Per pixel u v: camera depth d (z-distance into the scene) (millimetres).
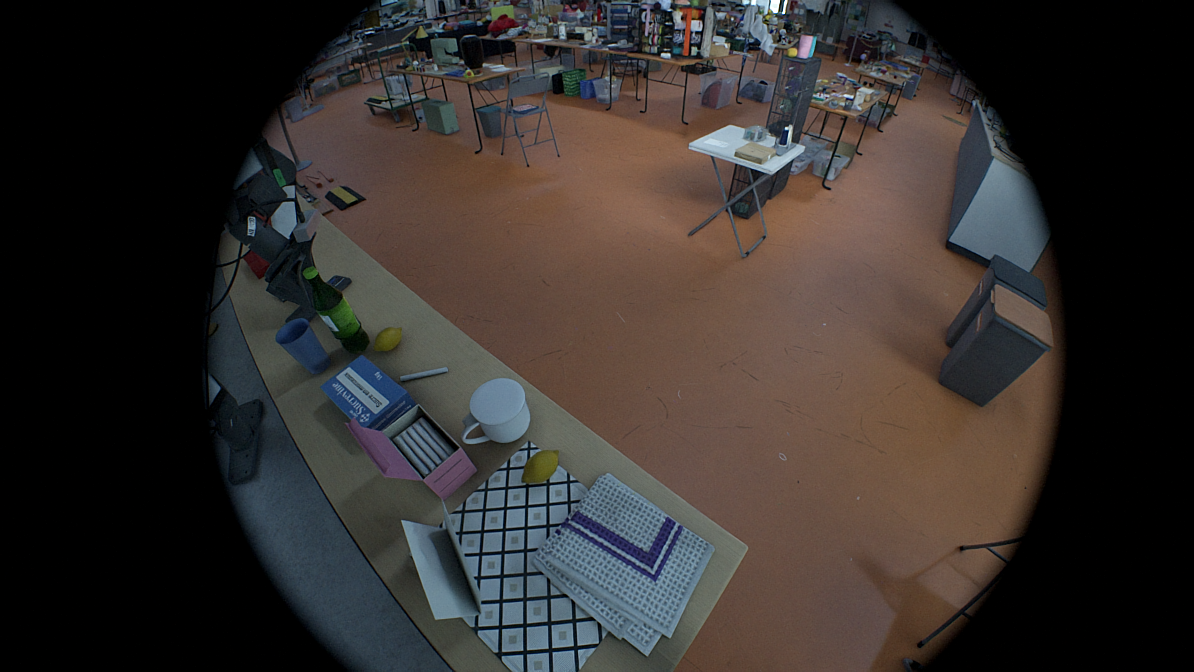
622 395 1866
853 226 3092
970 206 2646
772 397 1886
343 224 2911
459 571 534
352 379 711
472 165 3672
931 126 5831
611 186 3388
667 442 1703
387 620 487
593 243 2757
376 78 7098
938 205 3543
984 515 1463
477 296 2328
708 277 2527
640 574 541
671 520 597
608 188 3359
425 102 4219
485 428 638
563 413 741
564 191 3299
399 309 926
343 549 547
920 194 3684
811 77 2675
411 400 717
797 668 1129
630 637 494
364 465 648
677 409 1822
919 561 1353
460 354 834
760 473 1615
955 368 1852
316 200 3133
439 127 4305
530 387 780
